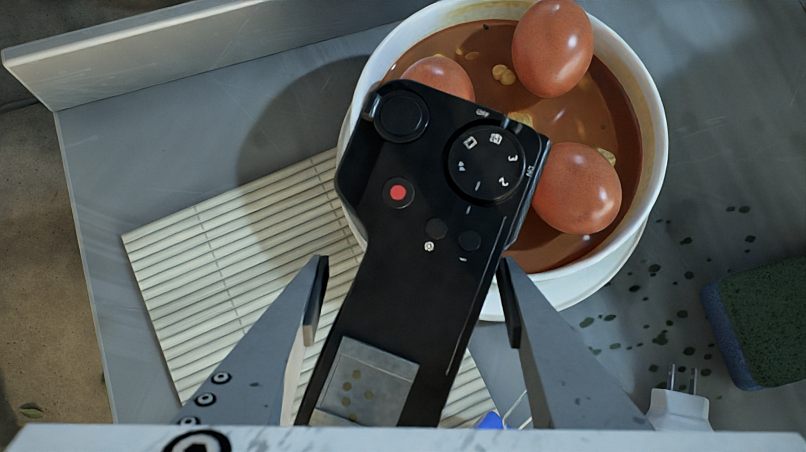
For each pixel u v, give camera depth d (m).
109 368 0.399
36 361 1.202
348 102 0.450
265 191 0.427
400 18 0.464
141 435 0.084
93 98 0.441
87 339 1.214
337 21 0.445
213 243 0.417
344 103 0.450
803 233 0.432
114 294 0.411
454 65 0.356
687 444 0.083
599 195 0.327
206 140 0.441
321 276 0.165
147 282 0.409
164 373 0.399
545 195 0.338
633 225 0.353
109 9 1.402
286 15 0.423
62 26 1.389
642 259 0.425
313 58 0.459
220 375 0.124
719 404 0.401
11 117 1.330
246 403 0.117
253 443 0.083
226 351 0.399
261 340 0.136
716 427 0.397
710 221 0.433
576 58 0.359
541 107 0.392
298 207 0.425
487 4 0.396
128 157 0.436
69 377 1.195
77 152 0.436
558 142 0.386
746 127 0.452
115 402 0.394
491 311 0.390
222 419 0.113
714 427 0.397
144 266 0.412
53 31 1.385
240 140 0.441
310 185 0.429
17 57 0.388
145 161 0.436
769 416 0.400
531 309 0.149
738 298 0.384
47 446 0.082
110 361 0.400
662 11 0.475
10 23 1.388
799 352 0.376
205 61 0.441
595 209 0.327
